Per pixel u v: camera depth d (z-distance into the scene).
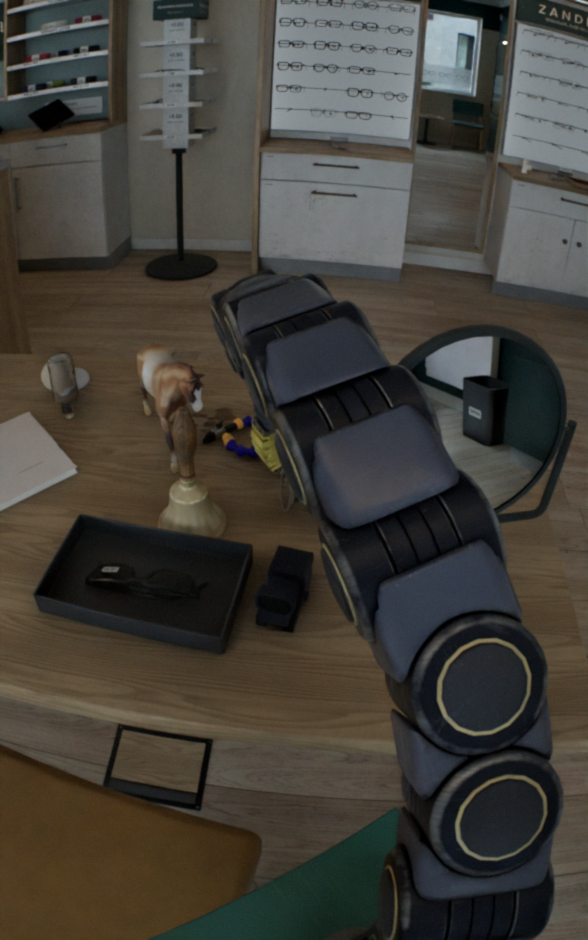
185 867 0.640
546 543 0.727
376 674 0.578
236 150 3.255
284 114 3.042
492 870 0.196
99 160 2.926
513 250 3.121
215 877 0.633
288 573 0.626
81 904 0.577
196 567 0.669
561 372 2.670
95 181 2.995
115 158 3.101
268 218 3.143
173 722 0.527
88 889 0.596
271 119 3.066
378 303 3.104
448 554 0.224
